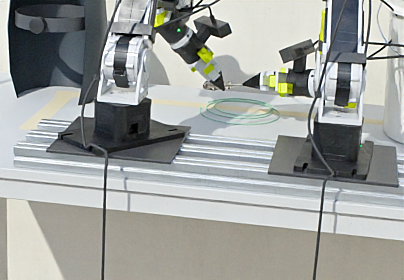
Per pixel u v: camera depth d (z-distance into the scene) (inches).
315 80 83.82
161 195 75.91
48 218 111.04
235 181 74.48
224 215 75.43
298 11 98.96
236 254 108.62
